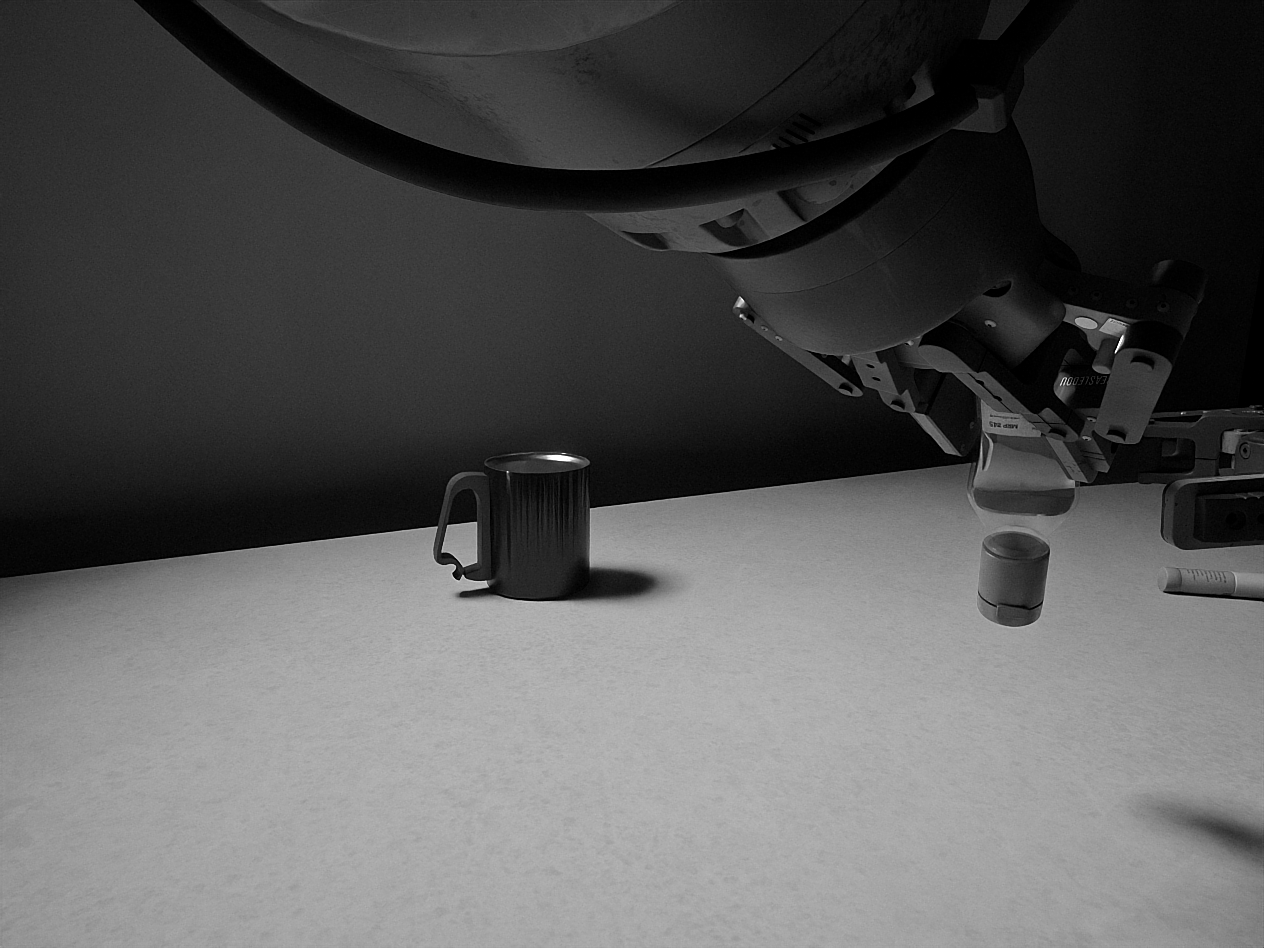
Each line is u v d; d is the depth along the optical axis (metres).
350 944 0.278
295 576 0.615
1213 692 0.459
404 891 0.302
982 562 0.343
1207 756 0.396
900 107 0.159
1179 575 0.600
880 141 0.145
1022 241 0.205
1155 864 0.322
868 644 0.514
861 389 0.311
